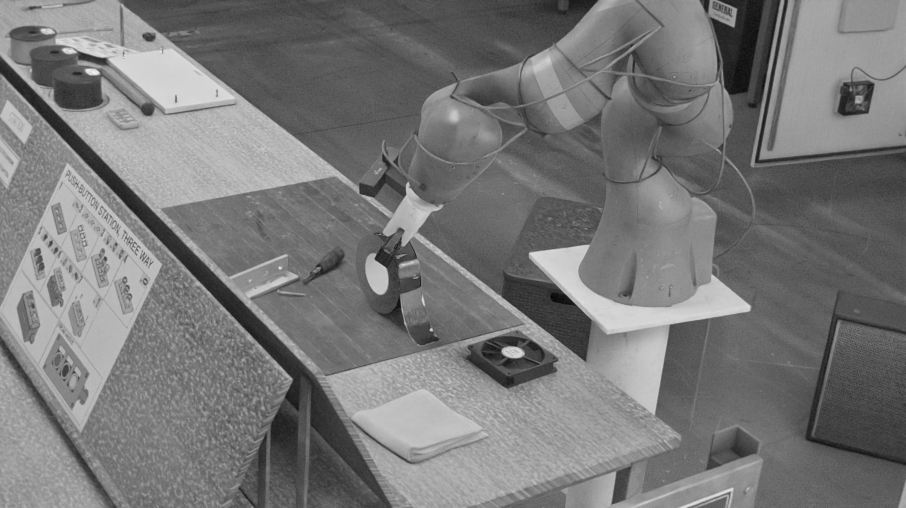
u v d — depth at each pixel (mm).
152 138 3367
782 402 4076
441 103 2430
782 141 5368
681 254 2807
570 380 2546
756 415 4003
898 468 3820
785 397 4101
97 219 2369
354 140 5549
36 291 2459
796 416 4015
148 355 2153
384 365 2542
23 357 2410
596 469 2326
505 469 2288
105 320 2268
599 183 5364
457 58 6503
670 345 4318
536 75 2345
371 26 6820
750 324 4475
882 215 5309
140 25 4091
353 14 6965
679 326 4428
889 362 3713
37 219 2525
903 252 5036
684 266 2820
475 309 2745
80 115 3460
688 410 4000
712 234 2874
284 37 6579
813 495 3680
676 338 4359
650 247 2776
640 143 2704
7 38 3911
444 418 2384
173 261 2169
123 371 2193
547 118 2354
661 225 2761
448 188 2464
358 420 2361
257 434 1913
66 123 2626
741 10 6171
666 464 3755
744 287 4697
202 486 1972
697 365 4224
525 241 4103
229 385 1986
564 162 5518
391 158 2574
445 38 6745
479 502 2205
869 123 5501
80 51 3861
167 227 2293
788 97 5285
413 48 6580
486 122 2384
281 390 1902
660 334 2899
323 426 2198
